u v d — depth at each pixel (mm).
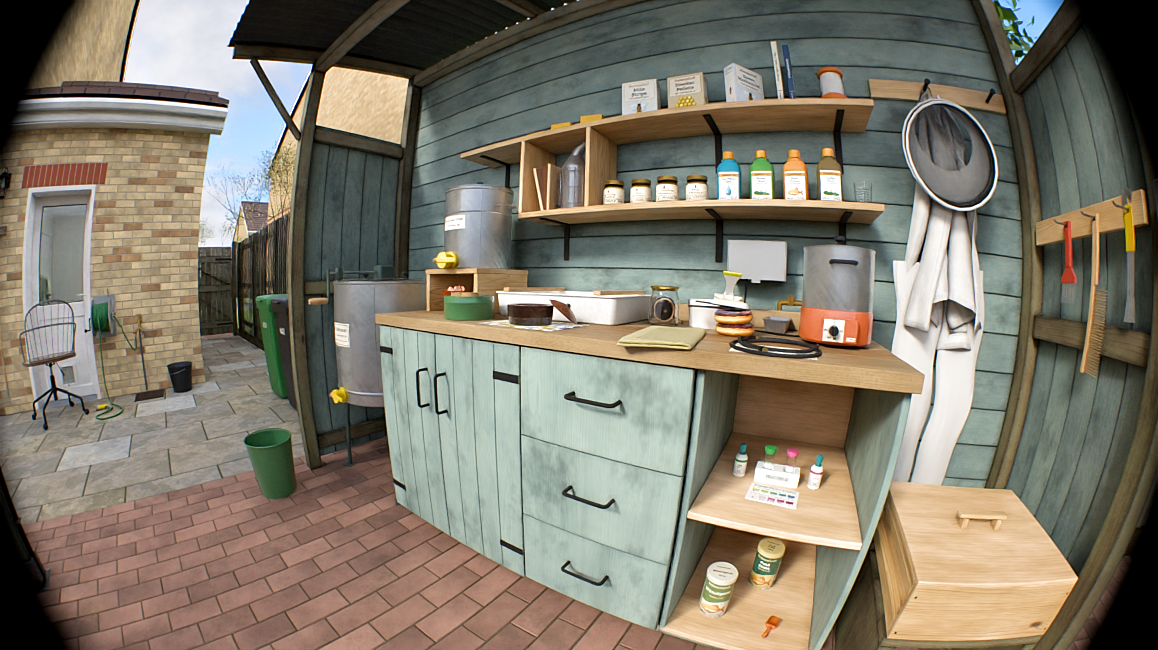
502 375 1016
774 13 1009
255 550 998
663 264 1373
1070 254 419
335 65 1542
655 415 801
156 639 420
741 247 1133
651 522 825
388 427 1380
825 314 791
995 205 715
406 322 1220
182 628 521
